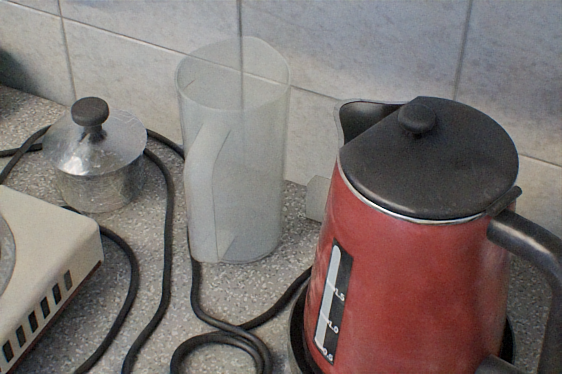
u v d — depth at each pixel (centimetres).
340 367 70.4
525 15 72.0
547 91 75.4
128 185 88.4
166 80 93.8
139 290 82.5
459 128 64.1
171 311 80.9
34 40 98.7
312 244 86.6
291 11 81.6
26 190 91.3
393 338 66.0
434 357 66.9
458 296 63.7
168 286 82.1
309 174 93.3
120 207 89.5
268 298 82.0
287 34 83.4
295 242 86.8
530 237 59.3
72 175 85.8
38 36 98.0
